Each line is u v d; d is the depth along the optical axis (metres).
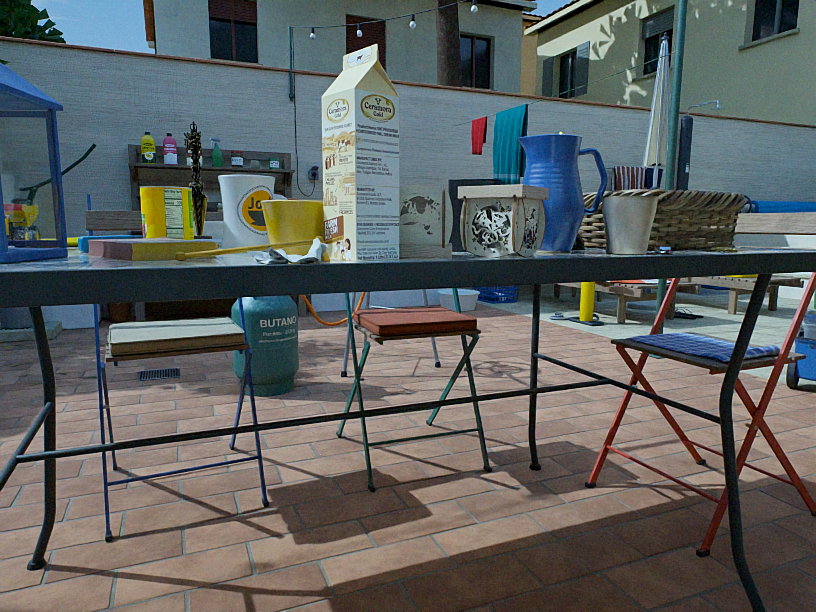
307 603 1.192
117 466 1.854
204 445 2.029
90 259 0.722
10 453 1.956
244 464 1.871
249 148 4.973
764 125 7.404
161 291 0.594
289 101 5.049
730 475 1.125
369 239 0.724
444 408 2.444
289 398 2.575
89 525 1.494
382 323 1.689
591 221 1.122
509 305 5.535
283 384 2.636
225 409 2.420
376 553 1.371
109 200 4.611
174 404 2.483
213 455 1.941
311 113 5.138
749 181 7.441
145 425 2.227
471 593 1.224
